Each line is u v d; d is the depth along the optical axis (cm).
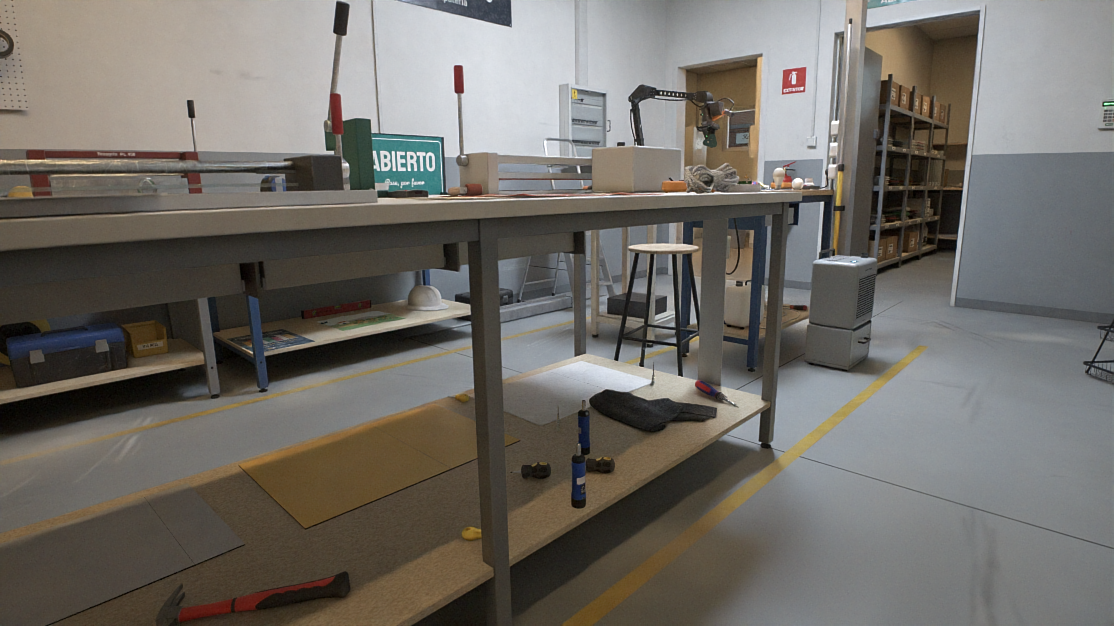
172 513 134.8
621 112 549.4
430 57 397.0
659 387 220.2
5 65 242.6
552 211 109.5
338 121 108.5
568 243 186.5
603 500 140.8
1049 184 392.7
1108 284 378.5
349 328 319.3
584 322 263.5
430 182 371.7
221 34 304.4
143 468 196.4
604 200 119.8
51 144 260.0
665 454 164.8
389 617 102.1
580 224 120.7
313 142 348.2
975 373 285.7
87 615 101.1
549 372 239.0
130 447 212.9
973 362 303.6
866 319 300.6
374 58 368.3
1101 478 179.4
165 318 304.1
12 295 92.0
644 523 162.7
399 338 365.8
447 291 433.9
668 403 196.4
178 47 291.1
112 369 246.5
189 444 215.8
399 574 113.9
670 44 580.8
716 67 1025.2
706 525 161.0
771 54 513.1
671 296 501.1
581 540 155.2
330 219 79.2
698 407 196.5
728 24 535.8
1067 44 373.2
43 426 232.1
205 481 150.9
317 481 150.4
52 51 255.2
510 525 130.7
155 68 285.3
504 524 115.7
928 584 134.0
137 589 108.4
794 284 531.7
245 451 210.0
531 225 110.9
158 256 68.0
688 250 255.8
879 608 126.8
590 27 504.5
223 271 115.2
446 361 319.7
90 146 270.8
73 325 275.4
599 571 142.3
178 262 69.6
